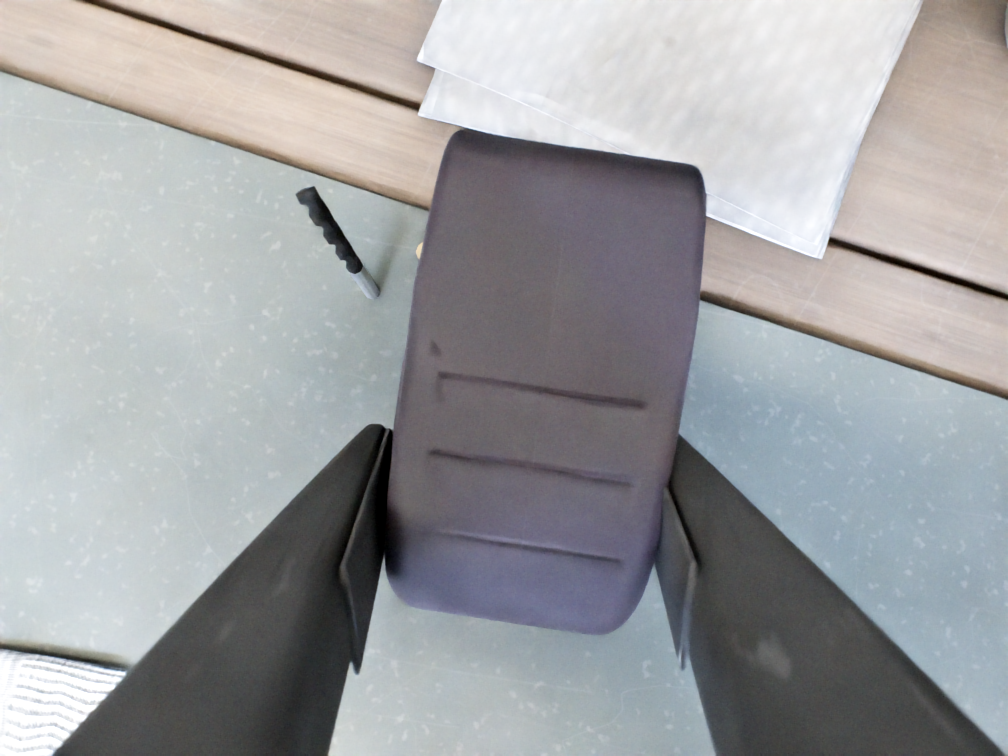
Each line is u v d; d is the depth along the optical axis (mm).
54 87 220
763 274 217
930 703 78
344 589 104
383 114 221
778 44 211
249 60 222
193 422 205
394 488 120
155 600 199
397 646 199
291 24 224
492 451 120
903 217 220
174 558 201
